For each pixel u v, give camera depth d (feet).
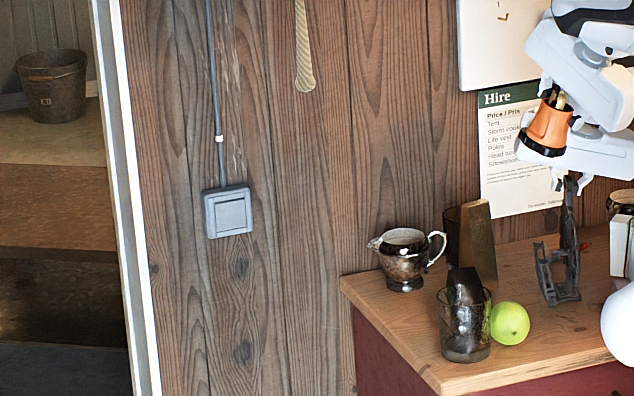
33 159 20.960
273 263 9.450
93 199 15.389
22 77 22.121
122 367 15.393
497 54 9.388
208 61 8.912
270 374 9.676
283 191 9.307
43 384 15.180
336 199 9.452
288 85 9.111
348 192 9.463
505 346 8.594
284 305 9.546
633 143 8.724
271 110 9.125
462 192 9.693
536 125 8.270
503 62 9.417
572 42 8.076
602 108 8.033
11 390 15.112
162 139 8.985
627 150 8.770
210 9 8.822
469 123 9.561
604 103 8.018
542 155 8.239
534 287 9.245
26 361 15.642
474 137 9.602
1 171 16.265
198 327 9.422
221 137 9.040
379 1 9.130
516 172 9.736
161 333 9.338
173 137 9.003
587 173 8.856
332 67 9.181
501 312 8.509
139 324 9.460
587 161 8.795
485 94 9.501
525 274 9.415
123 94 8.813
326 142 9.298
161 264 9.202
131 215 9.105
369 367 9.531
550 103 8.236
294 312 9.578
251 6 8.910
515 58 9.435
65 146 21.351
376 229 9.582
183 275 9.287
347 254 9.590
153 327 9.310
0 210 15.278
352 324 9.751
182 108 8.961
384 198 9.534
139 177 8.994
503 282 9.332
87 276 16.060
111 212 15.052
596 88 8.043
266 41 8.985
